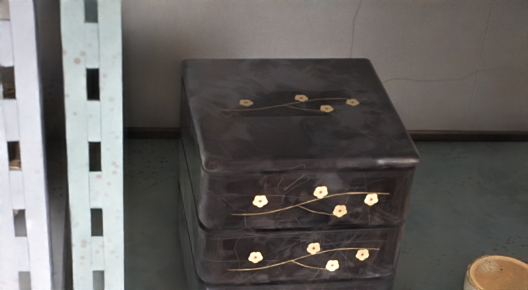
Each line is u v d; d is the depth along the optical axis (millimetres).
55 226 982
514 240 1029
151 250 966
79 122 651
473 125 1177
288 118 825
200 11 1053
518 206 1077
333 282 859
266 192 792
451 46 1113
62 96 1075
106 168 674
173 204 1026
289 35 1082
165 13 1050
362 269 855
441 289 958
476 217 1054
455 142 1167
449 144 1163
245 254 824
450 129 1177
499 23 1104
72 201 686
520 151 1164
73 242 706
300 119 825
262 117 822
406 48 1108
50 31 1031
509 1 1090
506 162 1143
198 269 837
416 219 1042
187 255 904
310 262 841
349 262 848
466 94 1152
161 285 927
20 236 698
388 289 876
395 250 851
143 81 1092
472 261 918
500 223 1050
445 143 1164
